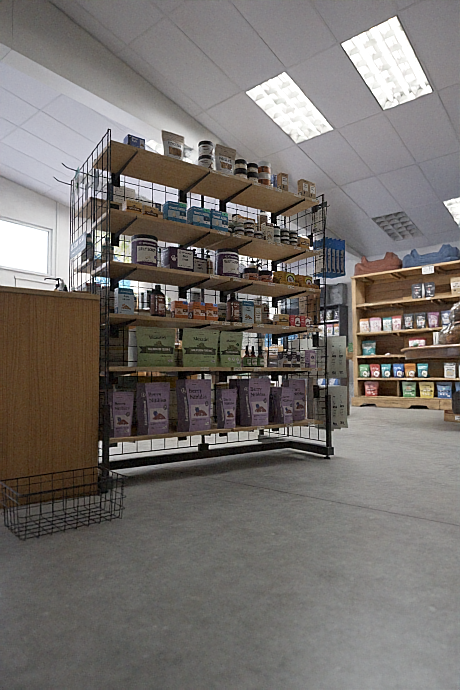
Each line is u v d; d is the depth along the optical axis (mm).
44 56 4250
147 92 5233
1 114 6071
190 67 4996
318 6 4150
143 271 2165
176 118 5586
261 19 4330
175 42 4676
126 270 2143
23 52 4091
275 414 2633
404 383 6560
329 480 2140
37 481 1789
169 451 2968
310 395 4828
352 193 7394
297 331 2734
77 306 1913
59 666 786
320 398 2829
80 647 840
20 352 1779
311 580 1107
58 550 1305
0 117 6131
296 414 2738
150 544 1347
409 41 4453
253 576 1131
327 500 1804
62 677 757
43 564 1209
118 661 799
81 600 1015
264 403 2506
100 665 788
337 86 5104
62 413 1856
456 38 4369
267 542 1358
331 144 6155
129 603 1001
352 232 8854
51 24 4320
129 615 951
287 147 6300
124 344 2419
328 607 979
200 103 5557
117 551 1295
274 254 2773
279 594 1038
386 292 7108
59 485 1835
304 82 5083
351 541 1363
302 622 921
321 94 5246
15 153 6994
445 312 6234
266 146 6314
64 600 1015
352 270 10237
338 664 787
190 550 1299
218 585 1083
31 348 1802
